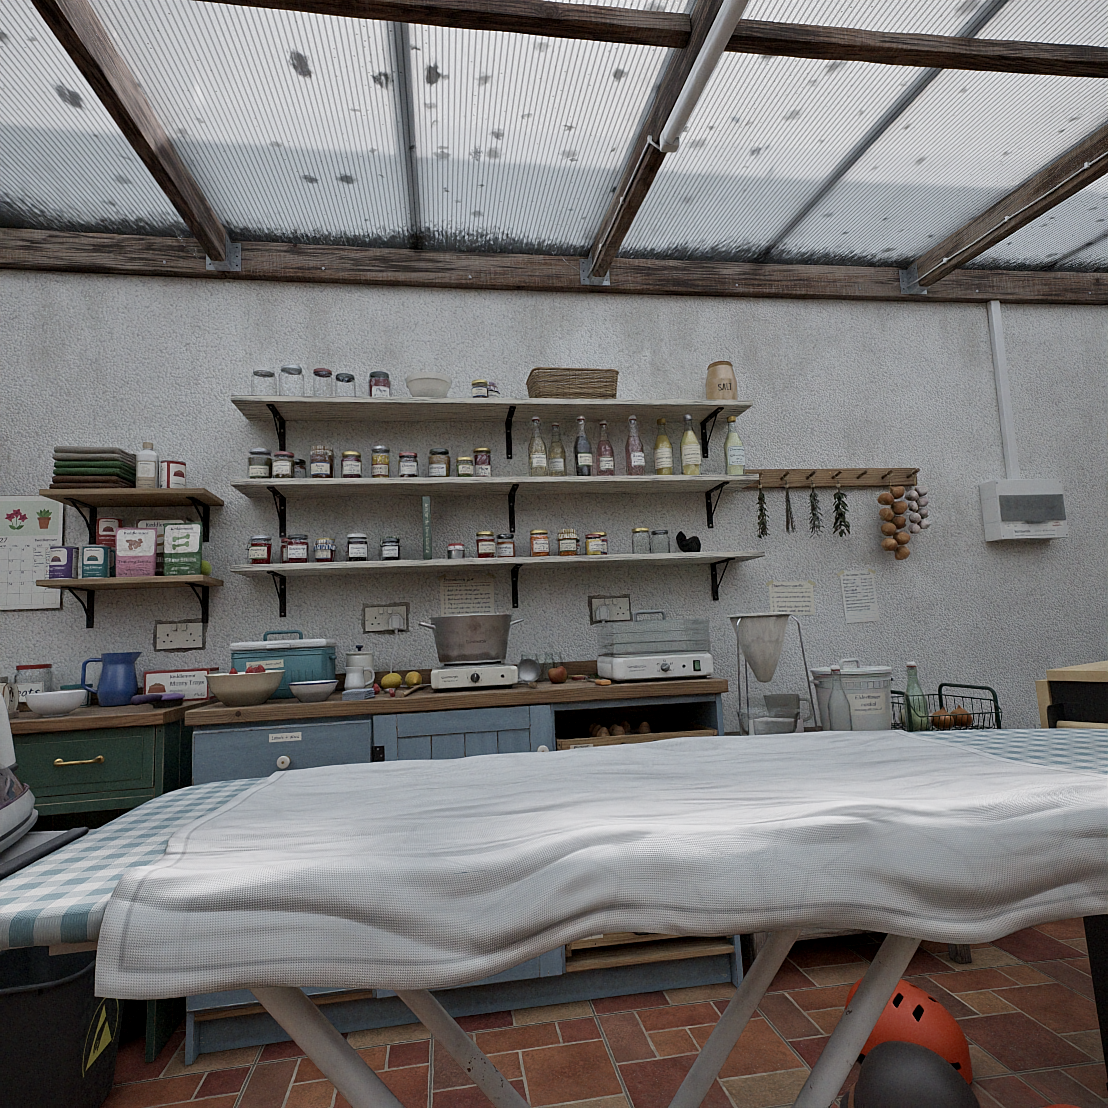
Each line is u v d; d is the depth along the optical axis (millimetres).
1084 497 3073
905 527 2926
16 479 2430
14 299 2500
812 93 1943
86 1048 1590
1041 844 474
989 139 2184
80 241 2513
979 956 2223
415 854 442
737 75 1862
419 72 1810
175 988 376
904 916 447
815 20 1698
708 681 2143
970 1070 1623
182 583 2331
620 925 422
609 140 2102
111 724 1910
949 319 3079
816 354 2961
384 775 727
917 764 667
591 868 430
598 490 2675
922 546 2928
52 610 2397
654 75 1849
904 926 445
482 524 2657
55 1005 1510
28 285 2513
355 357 2659
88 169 2172
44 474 2445
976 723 2868
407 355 2691
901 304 3052
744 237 2711
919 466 2971
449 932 409
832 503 2889
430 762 775
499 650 2223
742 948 2332
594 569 2702
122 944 381
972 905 455
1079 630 2990
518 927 412
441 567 2466
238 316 2611
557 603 2664
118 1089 1754
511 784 654
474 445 2689
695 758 744
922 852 460
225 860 459
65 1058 1524
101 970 377
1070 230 2780
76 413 2485
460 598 2606
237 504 2530
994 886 465
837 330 2989
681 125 1801
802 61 1825
